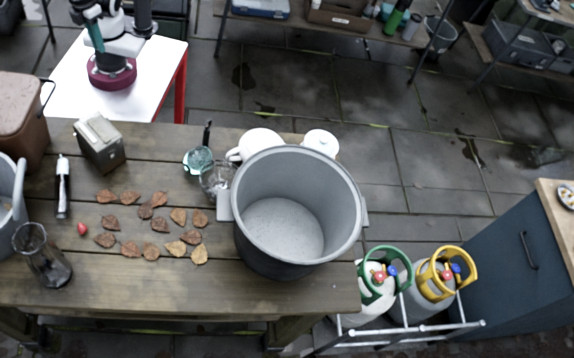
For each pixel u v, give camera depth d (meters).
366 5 2.558
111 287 0.900
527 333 1.863
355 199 0.954
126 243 0.960
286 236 1.069
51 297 0.852
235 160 1.147
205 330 1.655
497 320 1.509
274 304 0.972
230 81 2.427
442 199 2.325
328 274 1.046
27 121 0.865
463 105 2.844
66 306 0.852
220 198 0.905
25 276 0.860
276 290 0.992
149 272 0.941
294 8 2.471
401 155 2.429
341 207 1.010
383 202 2.215
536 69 2.844
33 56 2.195
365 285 1.411
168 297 0.921
